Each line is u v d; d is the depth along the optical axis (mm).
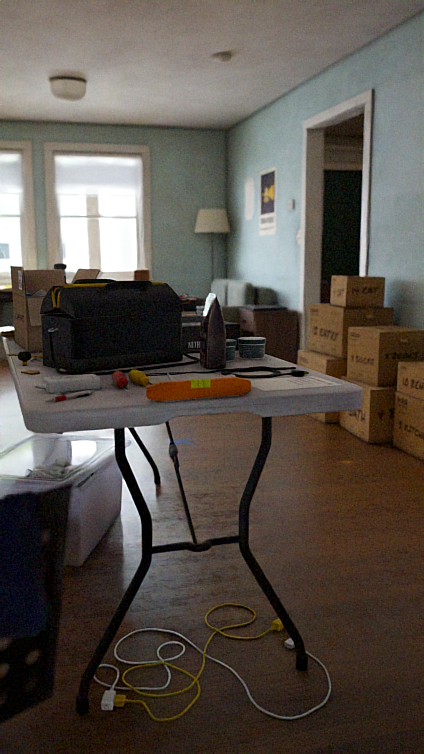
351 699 1670
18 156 7351
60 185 7494
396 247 4502
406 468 3488
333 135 8210
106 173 7593
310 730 1561
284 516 2849
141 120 7331
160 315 1962
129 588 1613
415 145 4235
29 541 855
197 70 5377
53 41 4643
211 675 1768
